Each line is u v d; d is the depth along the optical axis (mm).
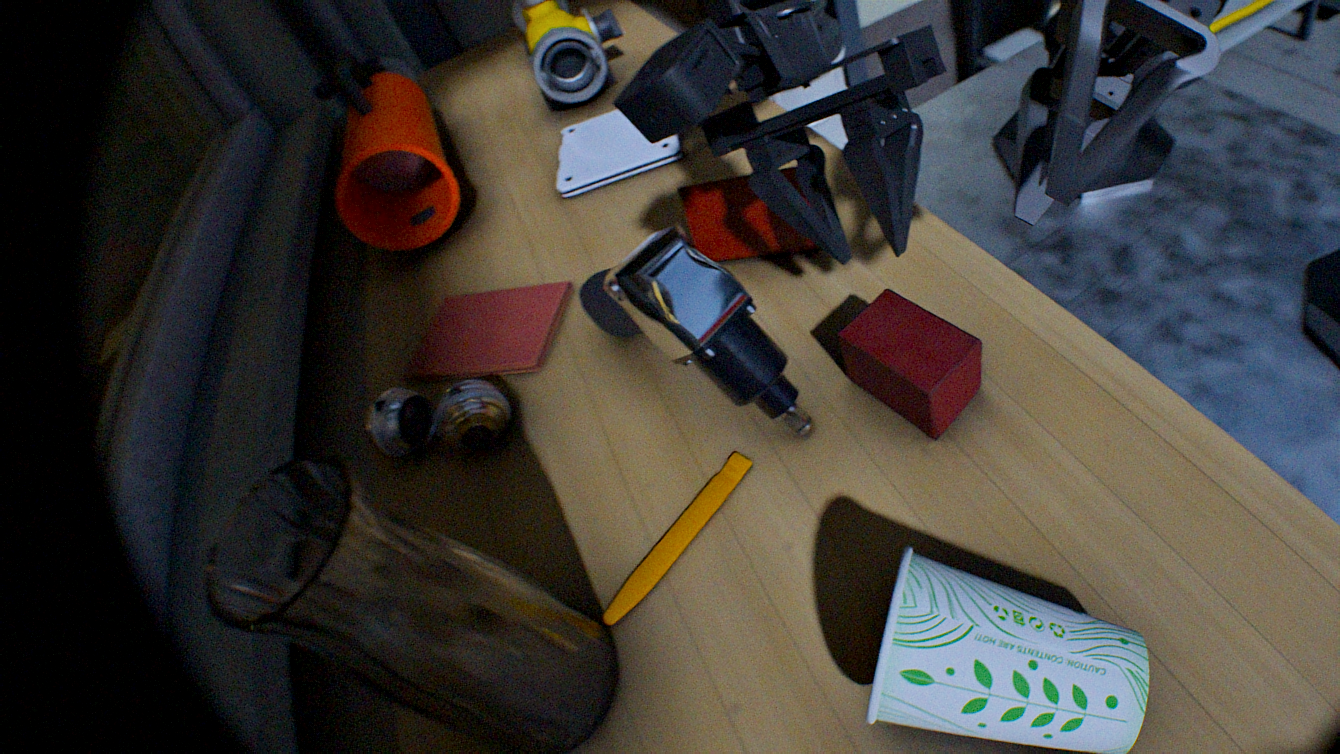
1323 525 292
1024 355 411
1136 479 338
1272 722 240
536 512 414
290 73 997
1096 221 669
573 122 812
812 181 385
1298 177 643
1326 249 570
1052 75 295
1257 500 311
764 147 358
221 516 377
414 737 322
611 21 857
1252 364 511
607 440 442
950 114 873
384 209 698
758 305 501
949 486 362
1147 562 306
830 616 327
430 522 426
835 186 586
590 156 705
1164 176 693
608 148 708
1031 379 398
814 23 331
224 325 548
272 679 307
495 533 409
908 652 243
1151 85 213
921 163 810
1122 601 297
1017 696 233
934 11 1955
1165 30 213
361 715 336
